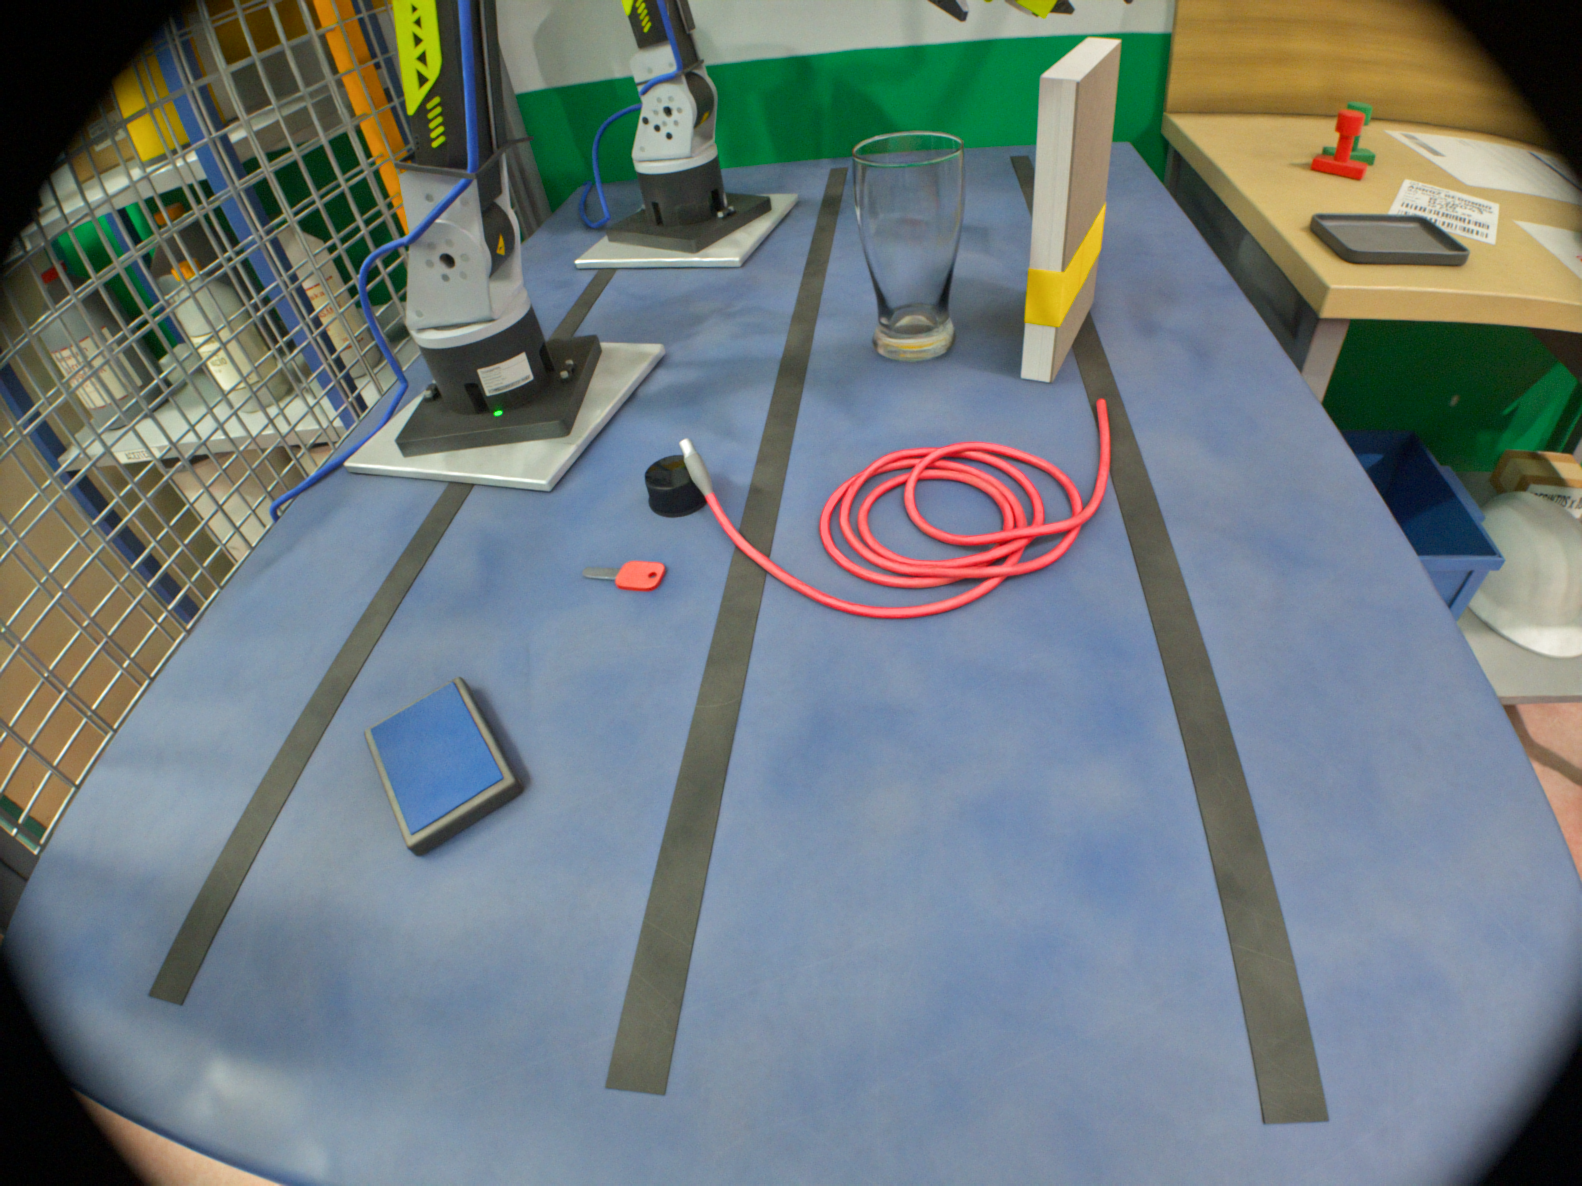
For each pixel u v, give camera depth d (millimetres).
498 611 467
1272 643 383
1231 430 509
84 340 982
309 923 334
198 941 330
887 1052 276
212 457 644
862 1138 256
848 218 860
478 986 308
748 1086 272
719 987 299
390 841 361
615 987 303
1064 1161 243
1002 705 377
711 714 393
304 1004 307
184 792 395
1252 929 287
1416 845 300
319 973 317
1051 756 354
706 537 493
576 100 1028
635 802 363
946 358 615
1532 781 309
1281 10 829
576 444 569
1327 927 284
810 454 543
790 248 815
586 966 310
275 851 363
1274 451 489
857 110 1010
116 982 317
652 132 773
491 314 539
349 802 380
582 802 366
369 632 466
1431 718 340
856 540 465
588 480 553
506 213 538
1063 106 434
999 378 585
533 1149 263
